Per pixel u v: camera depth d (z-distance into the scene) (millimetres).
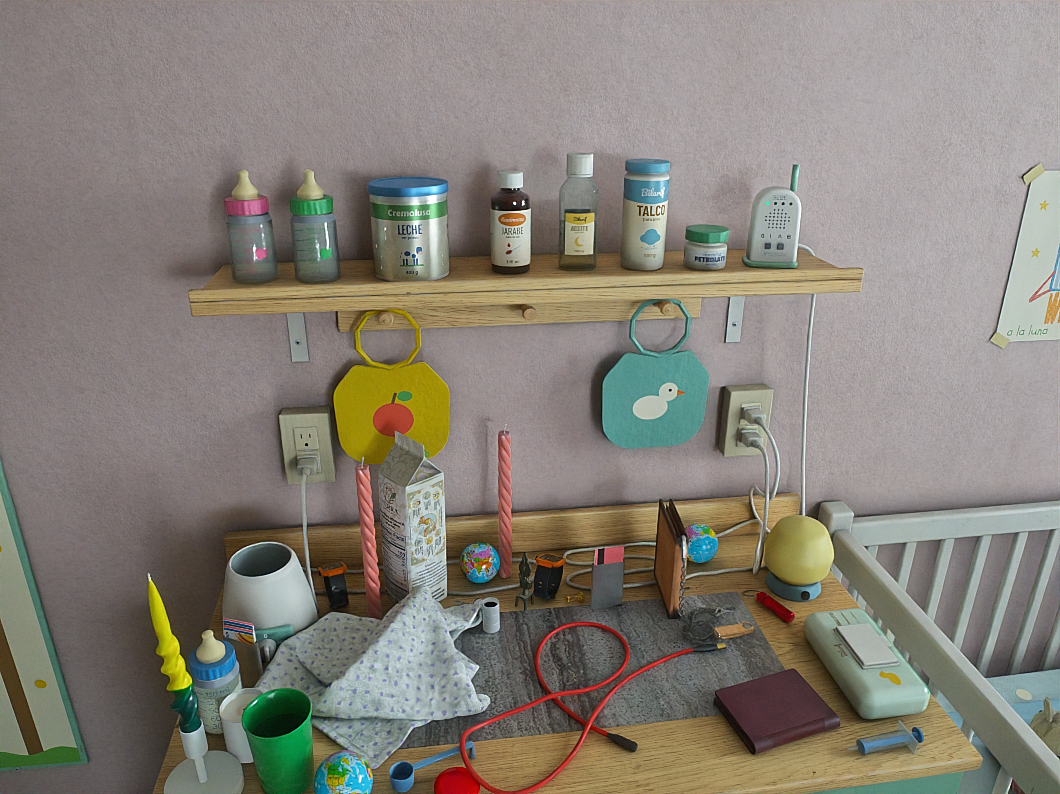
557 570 1225
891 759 919
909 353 1296
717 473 1335
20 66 966
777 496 1344
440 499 1127
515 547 1304
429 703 974
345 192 1079
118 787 1421
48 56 967
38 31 955
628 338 1218
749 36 1072
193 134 1024
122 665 1322
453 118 1061
